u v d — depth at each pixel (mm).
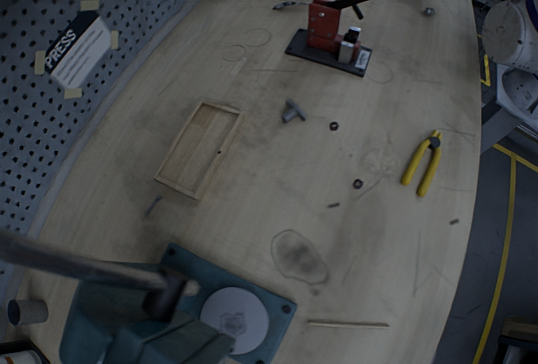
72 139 436
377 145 446
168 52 568
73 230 429
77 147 481
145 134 489
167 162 449
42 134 364
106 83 466
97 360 105
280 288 377
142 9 484
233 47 554
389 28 554
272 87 504
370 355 330
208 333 174
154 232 419
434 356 1005
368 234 395
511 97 568
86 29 361
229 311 339
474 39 540
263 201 426
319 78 505
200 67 539
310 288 374
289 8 596
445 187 410
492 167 1324
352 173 432
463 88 482
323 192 424
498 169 1316
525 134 1263
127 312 152
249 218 418
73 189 460
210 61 543
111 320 129
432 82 490
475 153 428
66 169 470
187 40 578
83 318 114
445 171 420
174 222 423
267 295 355
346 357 333
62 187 464
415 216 398
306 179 434
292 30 562
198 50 560
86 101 436
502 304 1044
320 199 421
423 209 401
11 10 217
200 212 426
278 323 340
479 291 1092
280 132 467
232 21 590
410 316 345
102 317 125
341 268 381
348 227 402
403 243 385
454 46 529
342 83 498
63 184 466
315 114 476
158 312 150
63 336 114
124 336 114
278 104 489
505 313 1022
